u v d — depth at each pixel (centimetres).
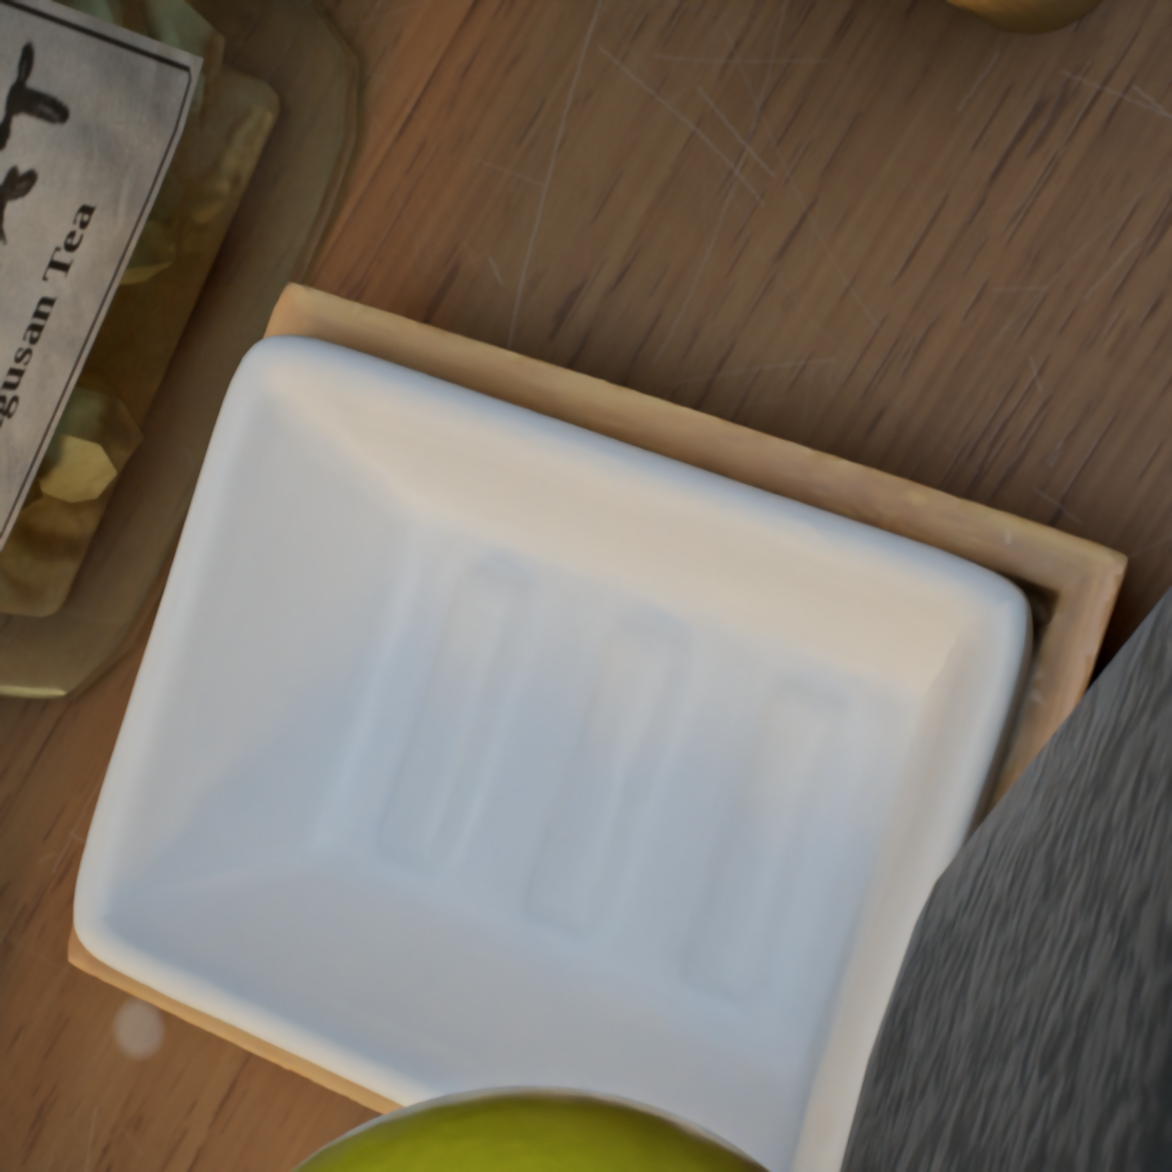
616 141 46.3
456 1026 41.6
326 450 43.4
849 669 41.5
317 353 42.3
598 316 46.2
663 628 42.7
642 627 42.8
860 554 38.8
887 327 44.2
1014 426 43.3
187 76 43.9
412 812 43.9
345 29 48.5
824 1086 38.7
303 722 44.3
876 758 41.3
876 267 44.3
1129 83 42.9
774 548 39.4
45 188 42.3
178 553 43.0
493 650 43.6
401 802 44.0
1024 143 43.5
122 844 43.2
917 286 44.1
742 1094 40.9
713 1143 20.6
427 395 41.4
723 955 41.8
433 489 43.6
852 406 44.3
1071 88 43.3
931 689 40.3
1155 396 42.4
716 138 45.6
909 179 44.2
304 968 42.5
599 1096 20.9
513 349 46.8
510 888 43.5
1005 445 43.3
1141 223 42.7
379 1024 41.5
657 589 42.7
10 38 40.7
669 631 42.7
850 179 44.6
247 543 43.1
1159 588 42.2
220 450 42.8
